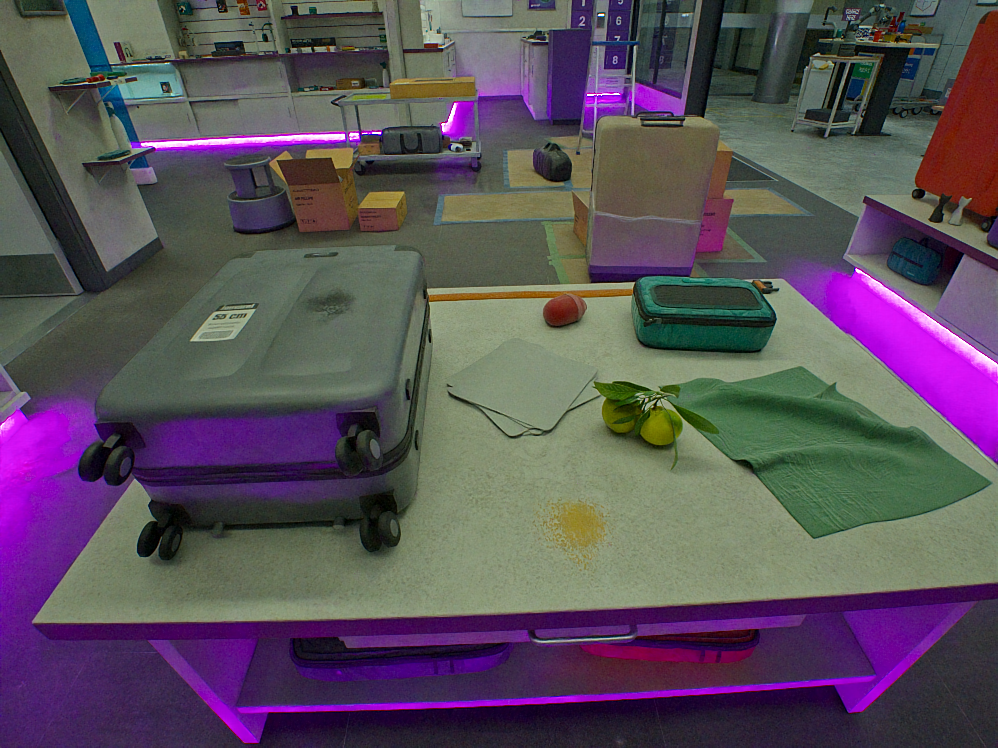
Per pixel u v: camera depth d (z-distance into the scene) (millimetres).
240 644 863
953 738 889
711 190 2639
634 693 844
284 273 781
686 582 579
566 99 6146
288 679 870
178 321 673
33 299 2516
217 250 3004
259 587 583
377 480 602
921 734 898
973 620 1071
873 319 2175
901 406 829
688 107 5972
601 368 938
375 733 931
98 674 1017
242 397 535
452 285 2524
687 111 5998
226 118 5658
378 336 629
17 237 2341
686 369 930
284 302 706
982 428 1583
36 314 2376
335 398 535
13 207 2254
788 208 3458
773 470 716
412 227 3251
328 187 3077
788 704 953
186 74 5377
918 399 843
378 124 5747
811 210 3423
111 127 2540
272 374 565
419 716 954
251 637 569
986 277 1734
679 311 938
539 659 893
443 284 2536
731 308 933
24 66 2104
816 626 926
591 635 656
